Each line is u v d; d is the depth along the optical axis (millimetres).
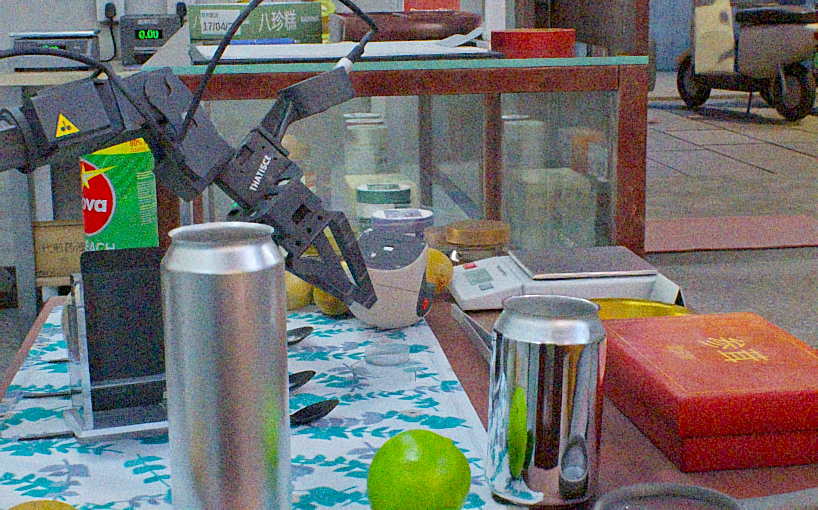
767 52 9845
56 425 963
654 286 1270
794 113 9791
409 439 750
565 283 1267
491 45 1558
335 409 990
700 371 899
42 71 4014
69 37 4092
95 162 1238
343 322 1237
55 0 4414
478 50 1430
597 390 792
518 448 789
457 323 1231
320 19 1983
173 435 753
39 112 907
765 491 827
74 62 3991
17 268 4021
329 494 829
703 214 6148
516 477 793
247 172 1004
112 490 840
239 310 726
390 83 1370
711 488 833
